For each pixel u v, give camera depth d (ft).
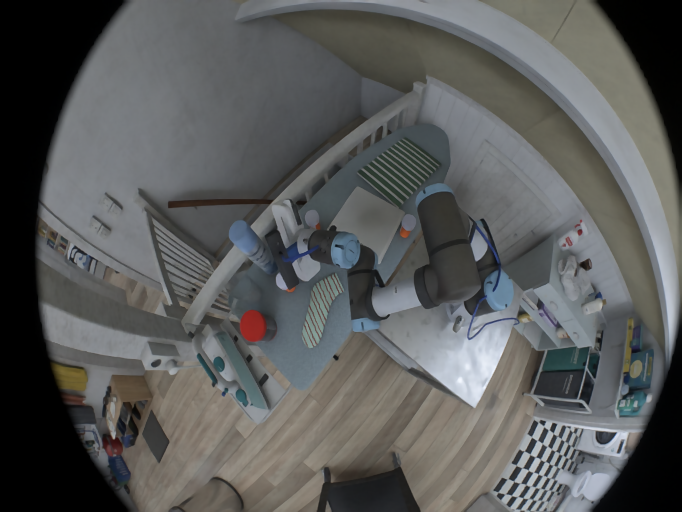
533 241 3.674
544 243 3.227
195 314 1.604
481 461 3.132
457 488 2.850
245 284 1.859
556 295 2.479
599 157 0.888
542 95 1.125
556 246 2.789
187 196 3.343
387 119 2.818
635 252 0.836
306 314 1.777
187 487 2.006
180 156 2.687
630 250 0.978
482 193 4.052
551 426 3.126
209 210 4.163
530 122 1.831
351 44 3.058
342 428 3.673
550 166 2.314
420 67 2.769
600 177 1.075
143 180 2.094
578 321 2.215
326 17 2.036
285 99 4.201
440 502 2.701
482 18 0.702
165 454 2.321
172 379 3.529
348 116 6.843
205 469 2.597
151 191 2.383
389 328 1.789
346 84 5.558
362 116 7.355
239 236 1.250
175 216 3.252
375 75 4.924
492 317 1.826
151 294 4.373
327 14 1.918
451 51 1.680
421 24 1.428
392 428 3.693
